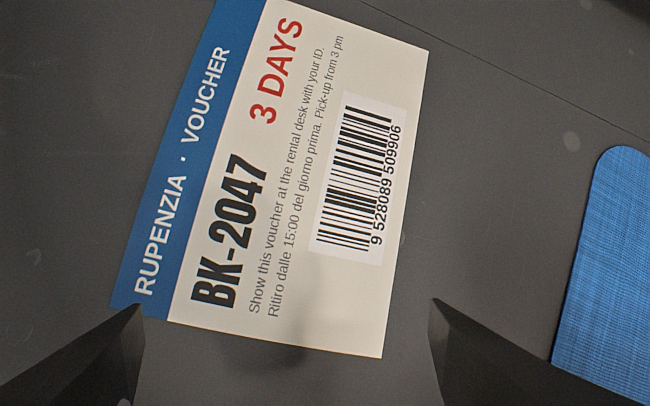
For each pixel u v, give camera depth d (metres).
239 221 0.200
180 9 0.221
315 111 0.232
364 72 0.252
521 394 0.080
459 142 0.264
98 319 0.164
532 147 0.284
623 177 0.304
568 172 0.289
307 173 0.220
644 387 0.256
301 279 0.203
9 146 0.169
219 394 0.173
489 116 0.278
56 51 0.189
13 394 0.061
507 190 0.266
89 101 0.189
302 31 0.245
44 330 0.154
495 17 0.307
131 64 0.202
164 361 0.169
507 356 0.092
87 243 0.171
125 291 0.171
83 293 0.165
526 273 0.253
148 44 0.209
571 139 0.299
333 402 0.191
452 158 0.258
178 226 0.188
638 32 0.368
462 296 0.233
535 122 0.292
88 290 0.166
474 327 0.105
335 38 0.252
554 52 0.319
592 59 0.333
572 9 0.343
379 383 0.202
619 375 0.252
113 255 0.174
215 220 0.195
